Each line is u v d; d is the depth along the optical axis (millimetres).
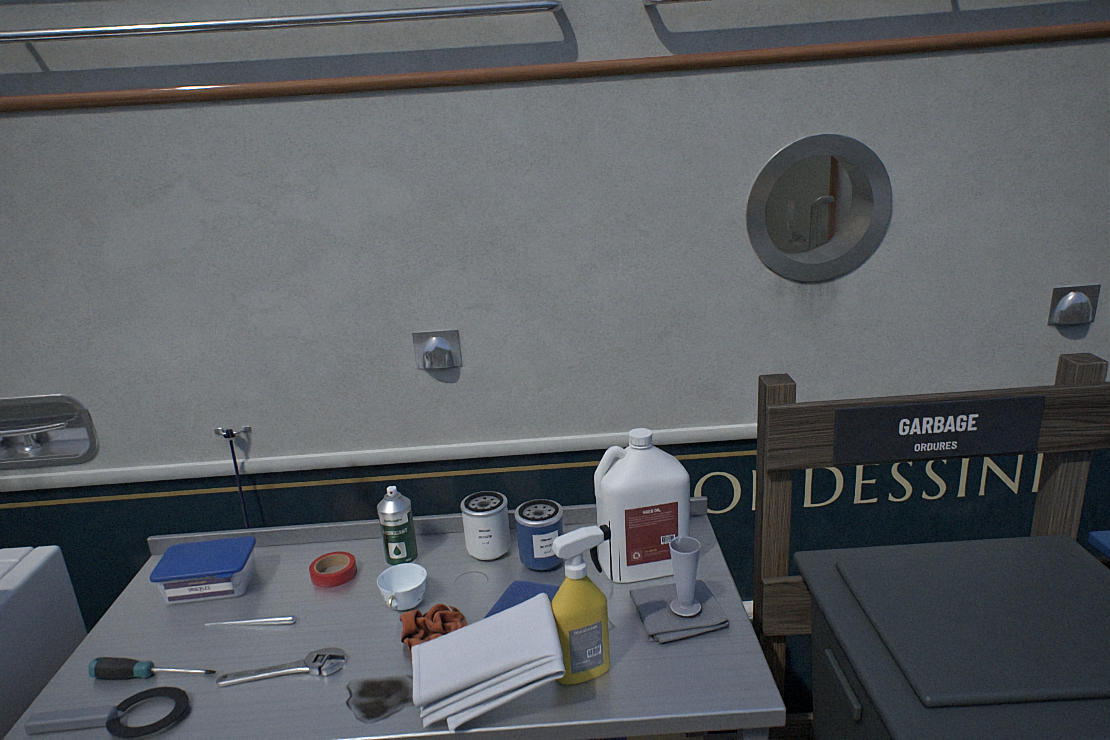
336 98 1808
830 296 2000
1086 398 1566
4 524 2154
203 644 1432
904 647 1321
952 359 2067
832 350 2050
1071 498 1665
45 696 1336
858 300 2006
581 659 1259
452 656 1227
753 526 2222
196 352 2004
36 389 2026
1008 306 2022
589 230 1926
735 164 1883
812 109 1845
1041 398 1557
